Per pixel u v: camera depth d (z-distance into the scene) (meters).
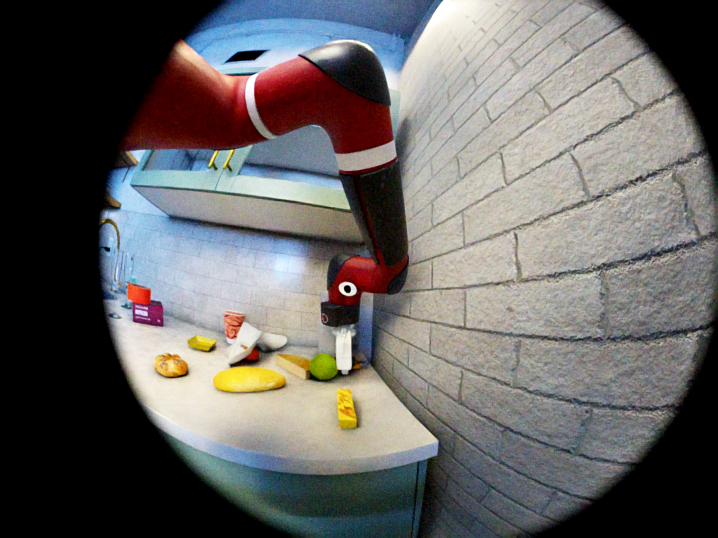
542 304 0.183
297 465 0.113
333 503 0.112
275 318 0.625
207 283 0.508
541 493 0.067
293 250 0.715
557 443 0.101
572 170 0.159
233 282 0.570
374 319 0.777
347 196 0.278
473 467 0.178
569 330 0.146
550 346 0.160
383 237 0.315
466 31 0.363
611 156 0.113
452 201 0.379
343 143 0.214
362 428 0.222
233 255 0.590
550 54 0.148
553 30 0.122
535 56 0.175
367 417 0.258
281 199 0.437
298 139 0.591
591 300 0.131
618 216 0.112
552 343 0.159
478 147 0.317
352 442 0.182
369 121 0.200
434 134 0.493
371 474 0.163
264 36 0.762
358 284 0.434
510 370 0.198
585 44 0.088
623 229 0.107
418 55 0.845
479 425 0.208
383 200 0.273
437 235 0.415
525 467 0.113
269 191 0.422
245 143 0.165
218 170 0.352
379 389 0.383
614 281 0.112
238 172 0.387
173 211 0.400
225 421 0.118
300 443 0.150
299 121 0.184
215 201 0.398
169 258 0.412
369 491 0.147
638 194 0.091
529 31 0.166
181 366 0.149
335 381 0.394
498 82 0.263
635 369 0.069
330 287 0.444
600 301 0.122
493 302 0.251
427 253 0.445
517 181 0.235
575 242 0.156
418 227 0.508
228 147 0.147
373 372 0.492
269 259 0.662
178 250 0.447
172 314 0.376
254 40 0.710
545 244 0.191
